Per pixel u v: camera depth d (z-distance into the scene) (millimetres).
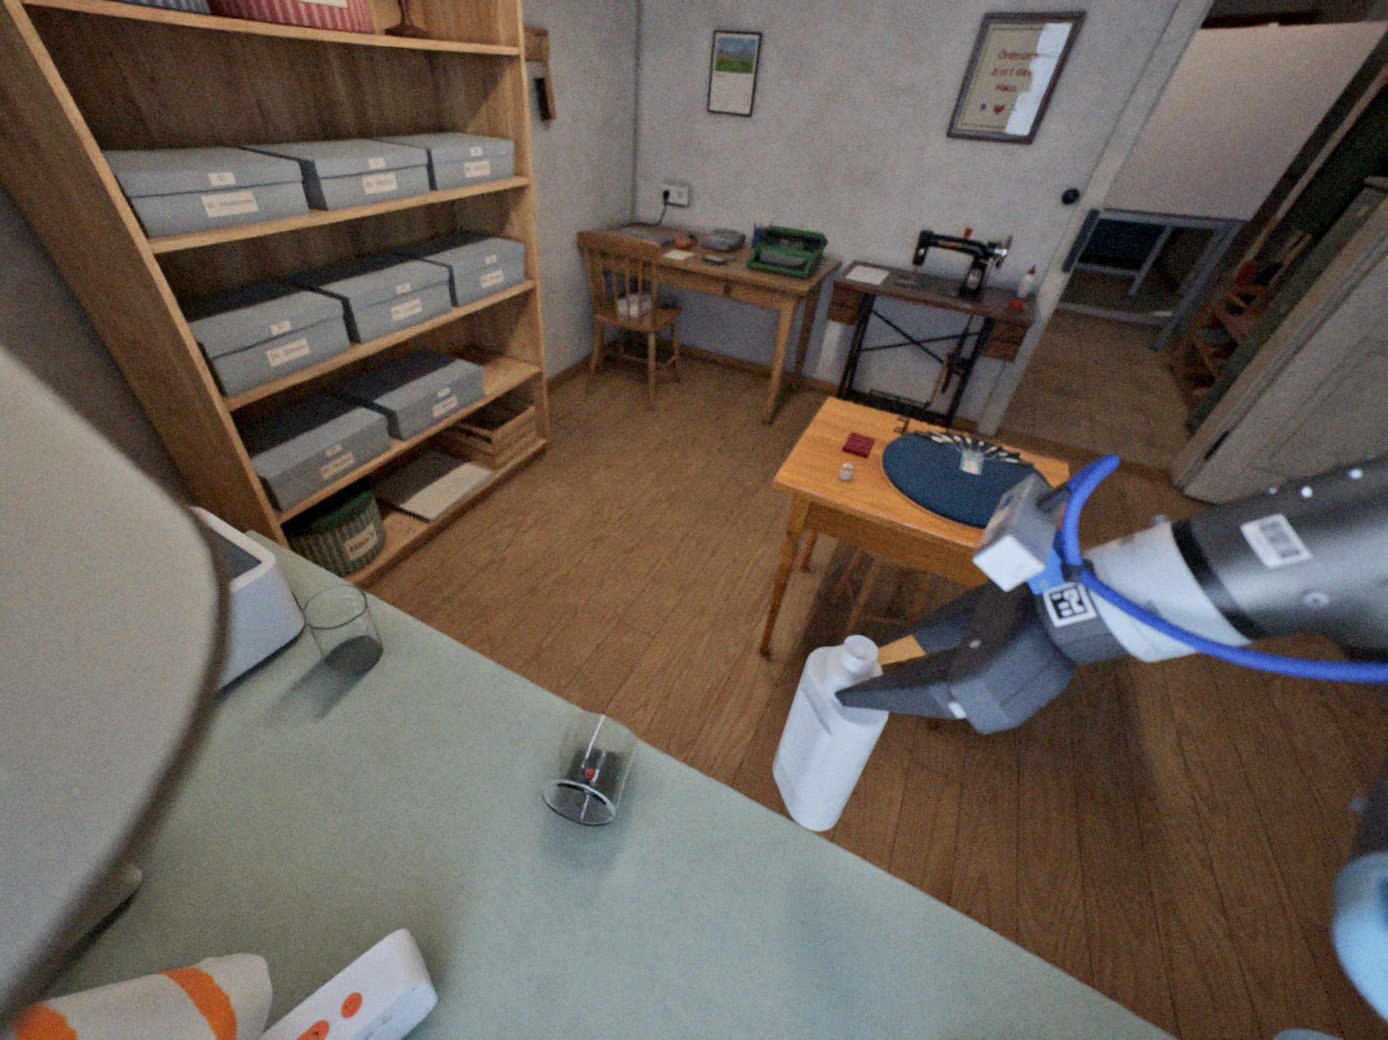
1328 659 2057
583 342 3462
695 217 3312
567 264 3075
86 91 1330
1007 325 2492
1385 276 2190
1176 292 5521
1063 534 308
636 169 3327
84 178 1122
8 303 1343
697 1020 495
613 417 3096
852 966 530
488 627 1942
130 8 1072
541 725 700
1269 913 1422
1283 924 1408
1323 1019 1283
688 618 2026
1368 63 3747
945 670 348
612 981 511
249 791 620
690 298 3589
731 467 2785
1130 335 4598
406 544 2104
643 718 1710
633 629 1973
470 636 1908
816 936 546
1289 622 260
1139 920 1382
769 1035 490
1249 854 1521
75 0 1019
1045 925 1356
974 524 1366
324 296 1619
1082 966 1303
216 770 636
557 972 514
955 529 1373
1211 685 1931
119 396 1558
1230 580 265
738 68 2824
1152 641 292
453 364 2182
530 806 624
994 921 1353
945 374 3118
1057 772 1651
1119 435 3272
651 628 1981
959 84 2491
